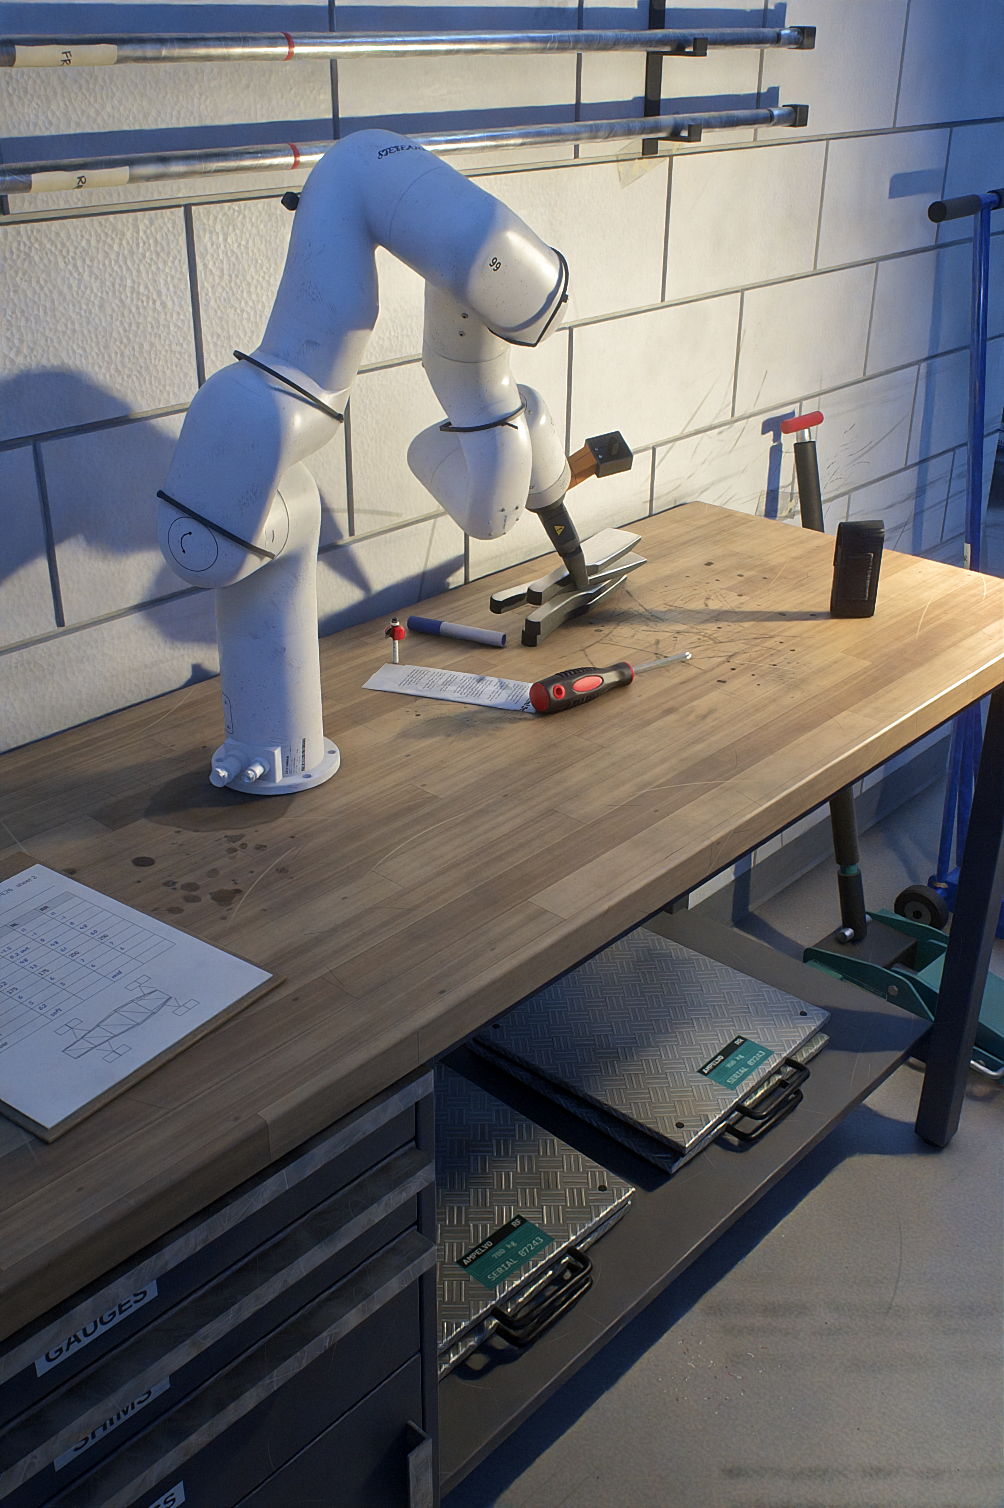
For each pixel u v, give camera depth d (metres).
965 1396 1.876
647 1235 1.848
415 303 1.726
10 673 1.477
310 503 1.334
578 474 1.622
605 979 2.231
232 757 1.399
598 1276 1.788
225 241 1.505
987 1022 2.410
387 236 1.198
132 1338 0.999
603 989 2.209
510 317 1.247
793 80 2.137
